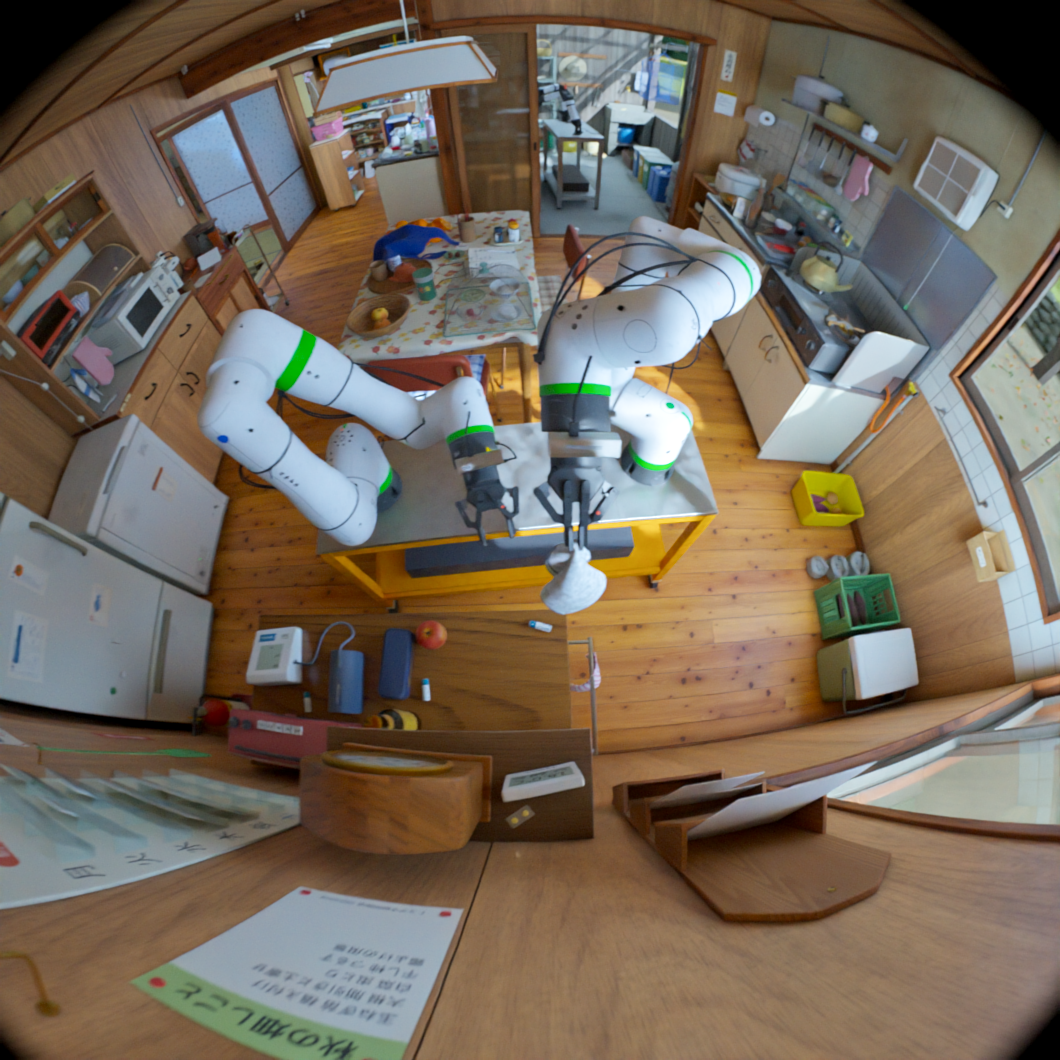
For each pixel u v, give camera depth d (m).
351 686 0.863
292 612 1.776
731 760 0.971
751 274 0.559
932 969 0.070
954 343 0.876
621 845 0.431
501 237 1.535
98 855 0.189
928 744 0.608
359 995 0.142
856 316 1.280
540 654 0.937
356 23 0.805
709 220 1.801
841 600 1.639
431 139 2.076
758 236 1.440
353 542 0.908
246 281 1.988
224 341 0.517
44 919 0.077
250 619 1.772
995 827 0.149
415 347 1.338
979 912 0.083
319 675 0.936
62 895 0.110
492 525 1.102
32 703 0.675
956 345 0.869
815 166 1.184
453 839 0.341
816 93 0.691
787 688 1.575
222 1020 0.087
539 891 0.314
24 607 0.688
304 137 2.411
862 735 0.879
